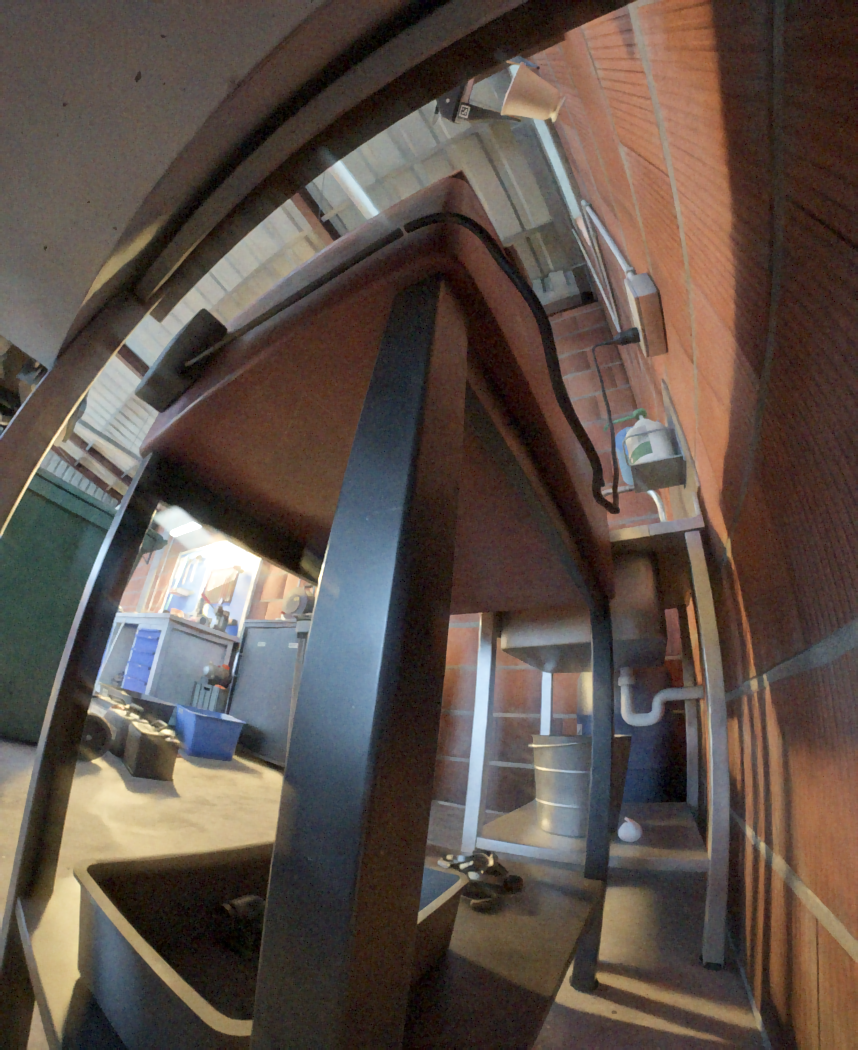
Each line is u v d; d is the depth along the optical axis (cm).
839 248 12.7
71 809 67.1
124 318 31.7
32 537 110.2
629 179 48.5
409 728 10.8
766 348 26.9
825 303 15.9
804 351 20.4
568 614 87.2
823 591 24.0
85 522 128.8
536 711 176.0
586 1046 24.9
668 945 43.4
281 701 217.2
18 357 192.1
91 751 111.3
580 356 265.3
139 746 118.6
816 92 8.9
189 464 43.0
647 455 90.8
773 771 34.8
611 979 37.0
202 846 74.9
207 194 27.6
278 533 56.9
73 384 27.3
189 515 44.8
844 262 12.8
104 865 19.2
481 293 22.5
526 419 31.7
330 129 23.0
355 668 11.0
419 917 22.7
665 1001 30.1
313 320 25.1
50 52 8.0
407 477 13.6
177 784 121.7
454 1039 15.5
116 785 96.8
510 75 141.1
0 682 92.3
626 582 82.9
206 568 410.4
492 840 66.0
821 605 24.5
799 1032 15.1
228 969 19.1
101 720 117.4
